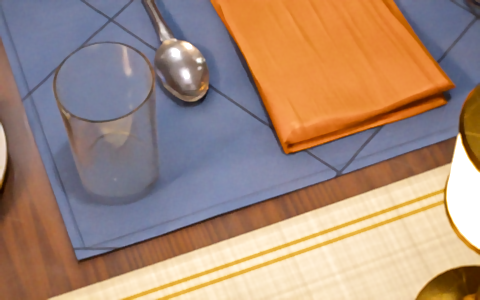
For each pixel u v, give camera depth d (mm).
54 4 1003
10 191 905
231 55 968
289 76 931
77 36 984
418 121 928
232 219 887
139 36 982
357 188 899
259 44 953
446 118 929
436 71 920
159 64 957
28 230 886
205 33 982
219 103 942
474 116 636
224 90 949
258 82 932
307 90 920
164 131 929
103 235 878
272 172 906
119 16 994
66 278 863
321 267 862
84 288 857
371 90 927
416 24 982
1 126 916
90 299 852
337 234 876
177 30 984
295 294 850
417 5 993
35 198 901
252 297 850
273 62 942
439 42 971
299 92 919
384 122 925
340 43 956
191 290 854
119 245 873
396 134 922
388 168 908
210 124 932
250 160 912
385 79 930
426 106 930
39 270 867
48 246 878
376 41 956
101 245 873
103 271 866
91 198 897
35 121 937
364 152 914
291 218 884
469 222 665
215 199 893
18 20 995
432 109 934
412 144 917
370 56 946
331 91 923
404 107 928
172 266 865
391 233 875
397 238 873
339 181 903
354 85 931
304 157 913
